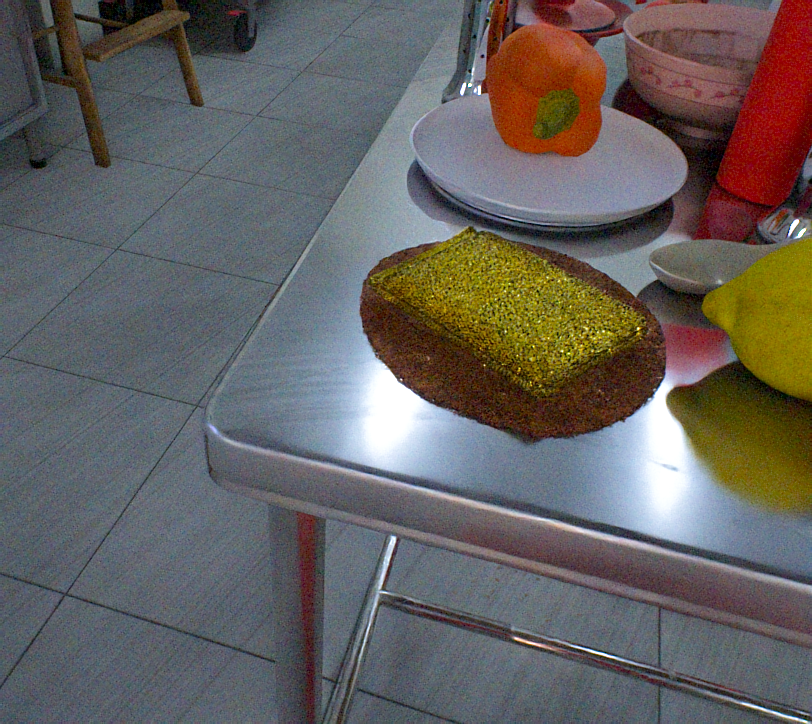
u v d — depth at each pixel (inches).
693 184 20.53
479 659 41.50
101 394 55.93
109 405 55.10
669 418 13.69
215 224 74.46
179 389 56.61
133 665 40.58
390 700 39.71
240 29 107.06
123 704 39.04
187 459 51.49
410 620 43.07
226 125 91.70
